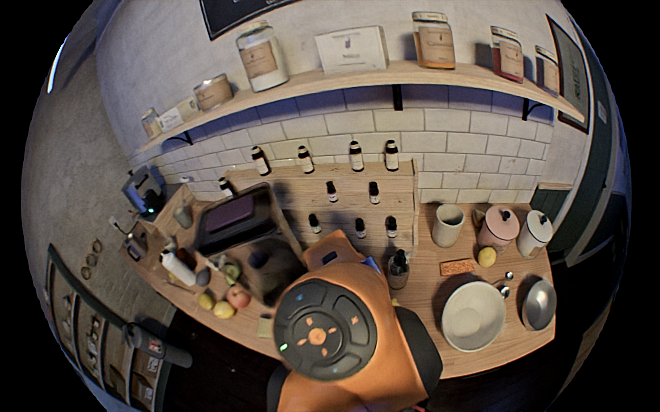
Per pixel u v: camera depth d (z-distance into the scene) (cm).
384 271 60.4
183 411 58.6
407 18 34.7
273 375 15.1
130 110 74.8
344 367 8.9
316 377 9.2
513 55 19.4
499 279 44.6
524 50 23.8
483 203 67.3
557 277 77.0
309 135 67.6
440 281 52.4
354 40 31.2
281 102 61.0
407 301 51.2
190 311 60.1
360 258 24.2
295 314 11.2
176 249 87.0
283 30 44.1
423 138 57.9
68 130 36.5
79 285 42.8
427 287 52.4
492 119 45.0
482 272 48.9
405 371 10.1
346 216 66.7
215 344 124.3
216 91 45.0
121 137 95.3
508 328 31.8
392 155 58.0
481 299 41.1
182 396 74.7
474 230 60.6
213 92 44.6
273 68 38.3
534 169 48.0
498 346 29.5
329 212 66.7
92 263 69.0
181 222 94.4
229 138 75.8
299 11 39.1
